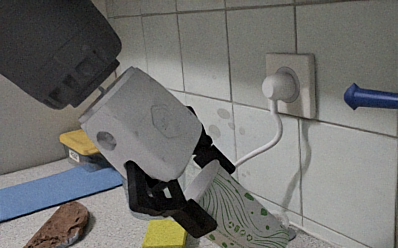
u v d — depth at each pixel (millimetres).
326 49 558
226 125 781
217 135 813
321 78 575
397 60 480
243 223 453
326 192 611
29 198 860
